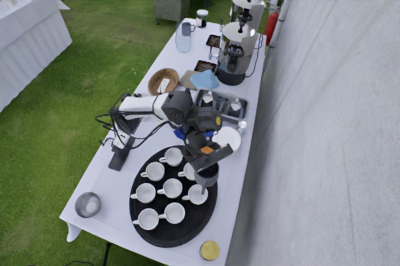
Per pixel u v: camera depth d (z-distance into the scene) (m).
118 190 0.963
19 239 1.444
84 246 1.451
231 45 1.127
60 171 1.781
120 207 0.919
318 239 0.450
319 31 0.809
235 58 1.183
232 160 1.074
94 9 3.498
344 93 0.499
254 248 0.893
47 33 2.416
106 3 3.635
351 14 0.562
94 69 2.557
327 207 0.453
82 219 0.877
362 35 0.475
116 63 2.628
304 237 0.513
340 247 0.368
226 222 0.900
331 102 0.559
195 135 0.634
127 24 3.187
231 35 1.099
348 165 0.415
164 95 0.614
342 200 0.404
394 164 0.302
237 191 0.982
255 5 1.259
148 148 1.097
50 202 1.619
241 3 1.269
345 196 0.398
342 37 0.589
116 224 0.875
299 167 0.684
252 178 1.416
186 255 0.818
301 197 0.601
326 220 0.443
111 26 3.152
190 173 1.012
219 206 0.940
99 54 2.733
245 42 1.089
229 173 1.033
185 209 0.923
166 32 3.064
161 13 2.984
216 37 1.693
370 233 0.311
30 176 1.735
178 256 0.815
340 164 0.445
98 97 2.291
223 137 1.072
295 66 1.058
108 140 1.114
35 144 1.922
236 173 1.034
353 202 0.369
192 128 0.612
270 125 1.329
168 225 0.880
